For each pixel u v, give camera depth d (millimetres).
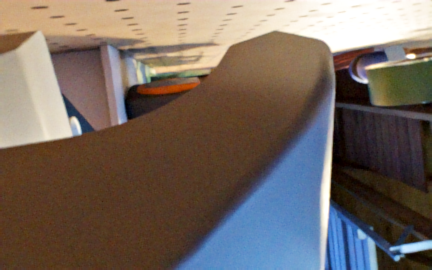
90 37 291
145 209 68
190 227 65
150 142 81
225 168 75
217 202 69
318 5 271
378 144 4036
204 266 66
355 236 3382
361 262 3566
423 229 3127
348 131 4737
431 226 3164
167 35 335
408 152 3505
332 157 5562
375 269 3335
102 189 72
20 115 131
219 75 102
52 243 64
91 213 68
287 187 84
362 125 4341
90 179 74
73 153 79
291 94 94
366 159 4357
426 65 223
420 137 3294
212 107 89
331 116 107
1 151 81
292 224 91
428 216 4383
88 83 374
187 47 474
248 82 99
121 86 389
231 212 69
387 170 3924
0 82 122
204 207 68
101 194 71
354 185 4453
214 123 85
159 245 63
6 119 126
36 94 138
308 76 104
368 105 3707
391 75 233
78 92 373
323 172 106
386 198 3917
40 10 184
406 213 3485
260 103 91
